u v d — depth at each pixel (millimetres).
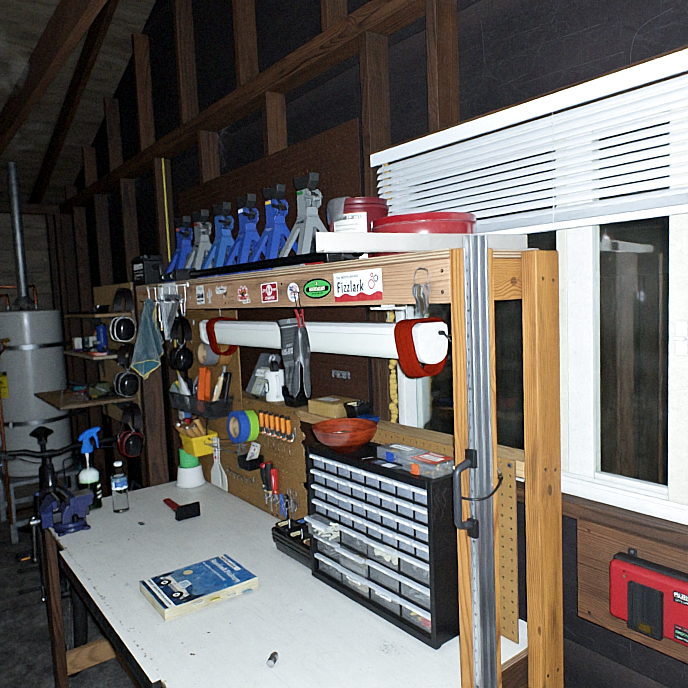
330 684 1274
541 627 1341
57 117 4189
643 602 1186
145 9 3396
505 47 1521
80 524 2217
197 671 1338
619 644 1414
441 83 1607
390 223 1303
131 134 3763
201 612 1592
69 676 2704
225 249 2283
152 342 2371
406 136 1830
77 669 2512
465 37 1619
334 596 1647
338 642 1427
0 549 4304
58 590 2405
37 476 4526
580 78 1369
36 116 4127
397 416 1881
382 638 1436
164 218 3304
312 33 2165
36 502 2926
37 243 5065
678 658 1199
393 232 1303
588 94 1234
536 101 1332
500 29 1528
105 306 3655
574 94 1259
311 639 1444
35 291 4762
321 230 1835
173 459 3424
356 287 1393
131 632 1509
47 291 5128
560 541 1373
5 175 4773
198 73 2933
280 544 1927
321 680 1288
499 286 1256
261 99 2317
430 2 1592
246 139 2614
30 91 2450
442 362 1423
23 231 4996
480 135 1547
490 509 1180
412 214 1275
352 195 1915
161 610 1576
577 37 1366
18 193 4553
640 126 1169
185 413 3244
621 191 1211
